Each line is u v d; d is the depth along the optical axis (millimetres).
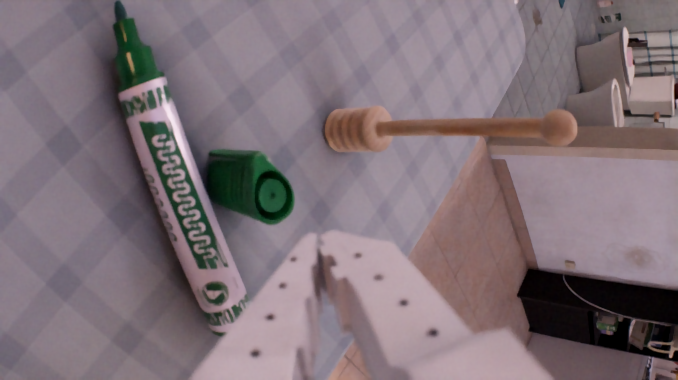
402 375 60
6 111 108
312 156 197
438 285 1846
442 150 270
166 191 135
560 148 1799
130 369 141
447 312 79
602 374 2244
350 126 191
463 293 2009
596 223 1973
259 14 172
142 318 145
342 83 207
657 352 2061
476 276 2085
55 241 122
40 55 114
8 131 109
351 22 209
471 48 291
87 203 130
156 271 149
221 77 163
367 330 83
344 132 191
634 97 2989
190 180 139
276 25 178
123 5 124
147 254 146
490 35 311
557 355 2519
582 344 2474
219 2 159
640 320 1925
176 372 154
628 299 2039
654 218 1709
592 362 2342
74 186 127
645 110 2968
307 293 90
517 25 347
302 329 80
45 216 120
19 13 107
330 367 213
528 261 2520
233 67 166
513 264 2401
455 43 276
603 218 1921
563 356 2490
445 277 1881
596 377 2253
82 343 128
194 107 156
